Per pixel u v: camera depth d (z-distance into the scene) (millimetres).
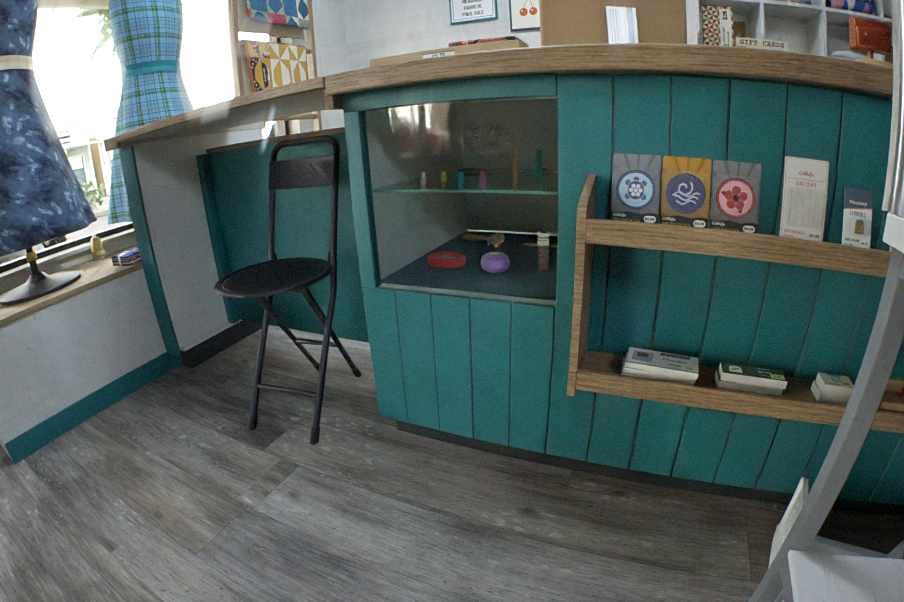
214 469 1102
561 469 1057
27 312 1093
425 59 730
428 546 869
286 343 1824
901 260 338
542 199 1395
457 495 1004
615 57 603
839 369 652
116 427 1273
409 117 1111
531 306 887
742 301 701
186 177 1493
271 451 1176
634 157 697
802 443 728
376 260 1025
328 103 869
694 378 695
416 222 1218
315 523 935
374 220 996
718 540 786
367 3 2821
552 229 1418
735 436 791
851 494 705
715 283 713
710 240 583
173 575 776
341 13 2889
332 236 1252
